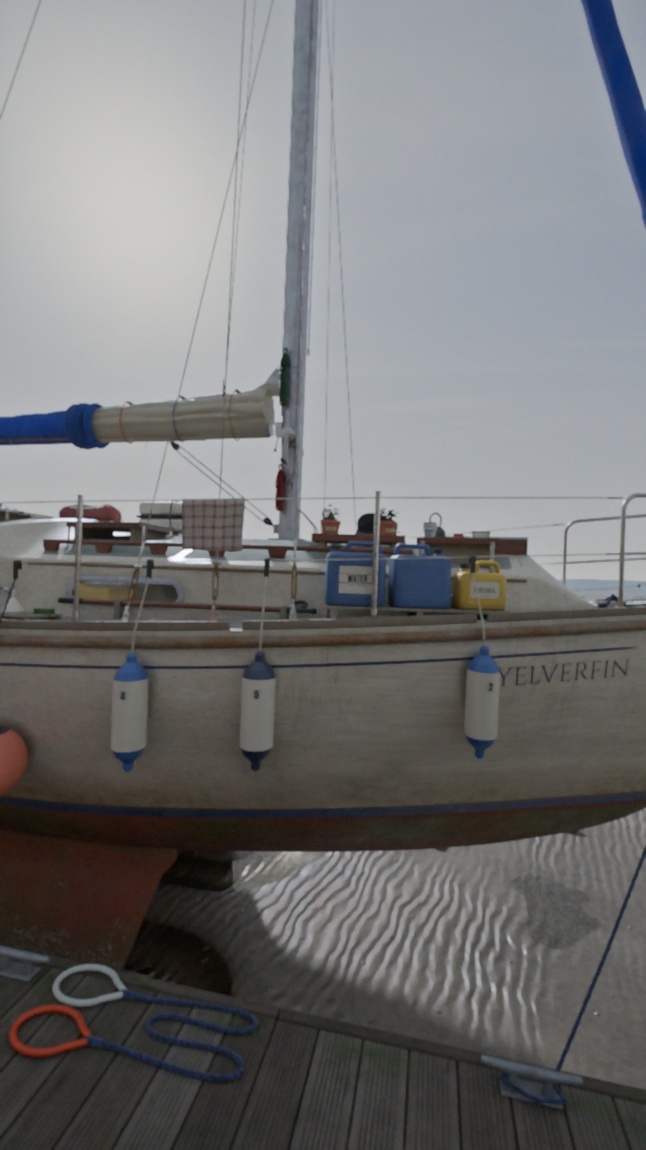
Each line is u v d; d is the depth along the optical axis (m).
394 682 2.252
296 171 3.449
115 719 2.073
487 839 2.976
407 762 2.403
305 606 2.536
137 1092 1.400
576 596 2.618
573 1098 1.426
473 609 2.392
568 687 2.427
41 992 1.720
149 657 2.198
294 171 3.458
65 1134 1.290
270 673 2.095
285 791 2.419
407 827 2.714
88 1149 1.258
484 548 2.697
